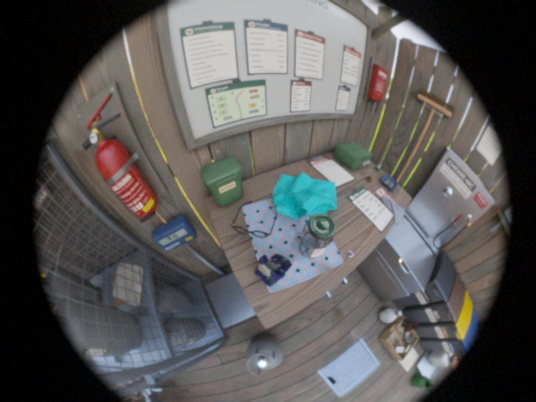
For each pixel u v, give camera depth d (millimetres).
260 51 253
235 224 513
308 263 421
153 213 396
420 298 616
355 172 690
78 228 243
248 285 389
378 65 353
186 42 139
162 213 550
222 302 1009
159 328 348
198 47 170
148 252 580
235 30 164
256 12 120
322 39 244
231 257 440
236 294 1057
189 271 1031
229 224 513
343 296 1067
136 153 279
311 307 1039
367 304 981
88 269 358
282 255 440
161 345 301
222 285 1099
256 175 712
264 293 374
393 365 495
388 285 846
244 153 582
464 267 393
